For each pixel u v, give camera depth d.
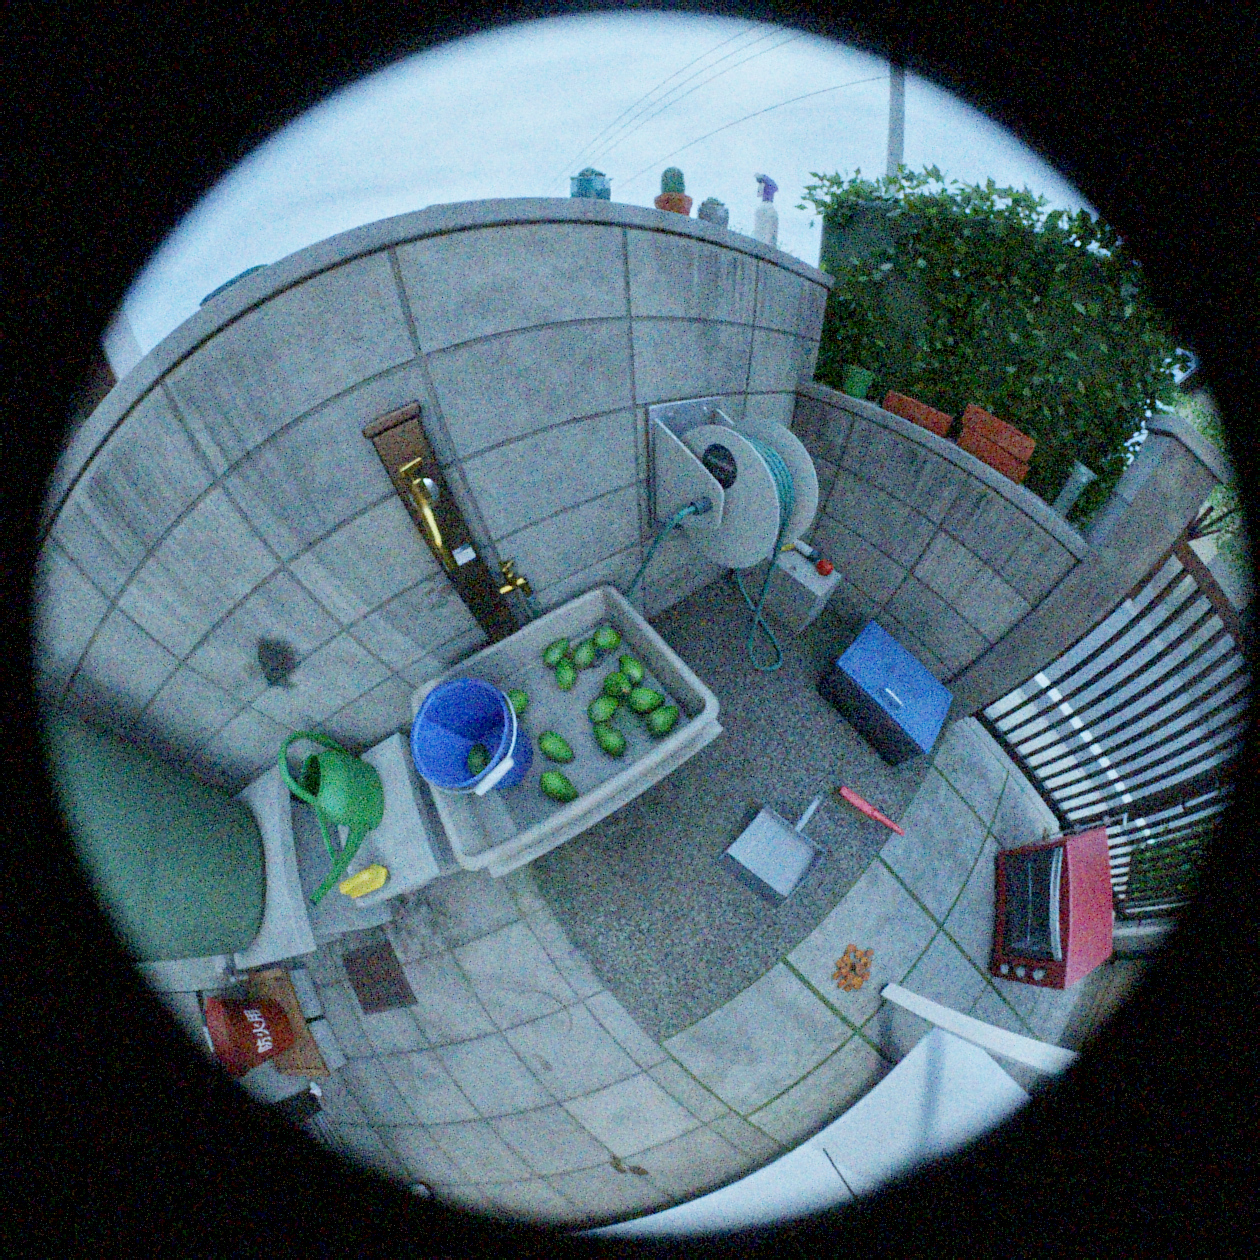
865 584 0.992
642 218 0.260
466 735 0.624
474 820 0.521
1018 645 0.507
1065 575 0.336
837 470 0.868
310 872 0.372
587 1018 0.403
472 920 0.567
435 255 0.187
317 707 0.517
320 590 0.404
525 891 0.643
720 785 0.833
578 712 0.715
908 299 0.403
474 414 0.416
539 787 0.603
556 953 0.531
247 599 0.291
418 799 0.614
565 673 0.720
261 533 0.266
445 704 0.554
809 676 1.038
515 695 0.683
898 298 0.424
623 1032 0.376
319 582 0.395
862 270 0.420
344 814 0.439
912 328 0.459
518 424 0.477
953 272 0.227
